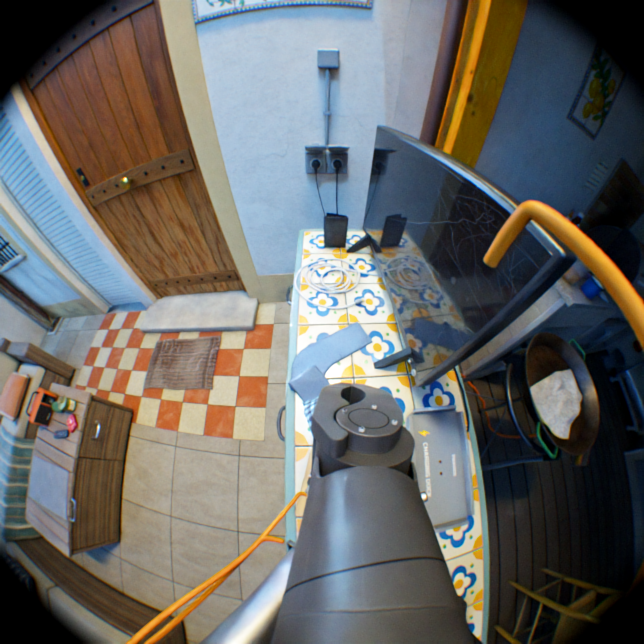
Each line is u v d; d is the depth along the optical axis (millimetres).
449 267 249
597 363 1296
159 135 543
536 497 777
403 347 478
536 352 510
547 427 381
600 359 1321
